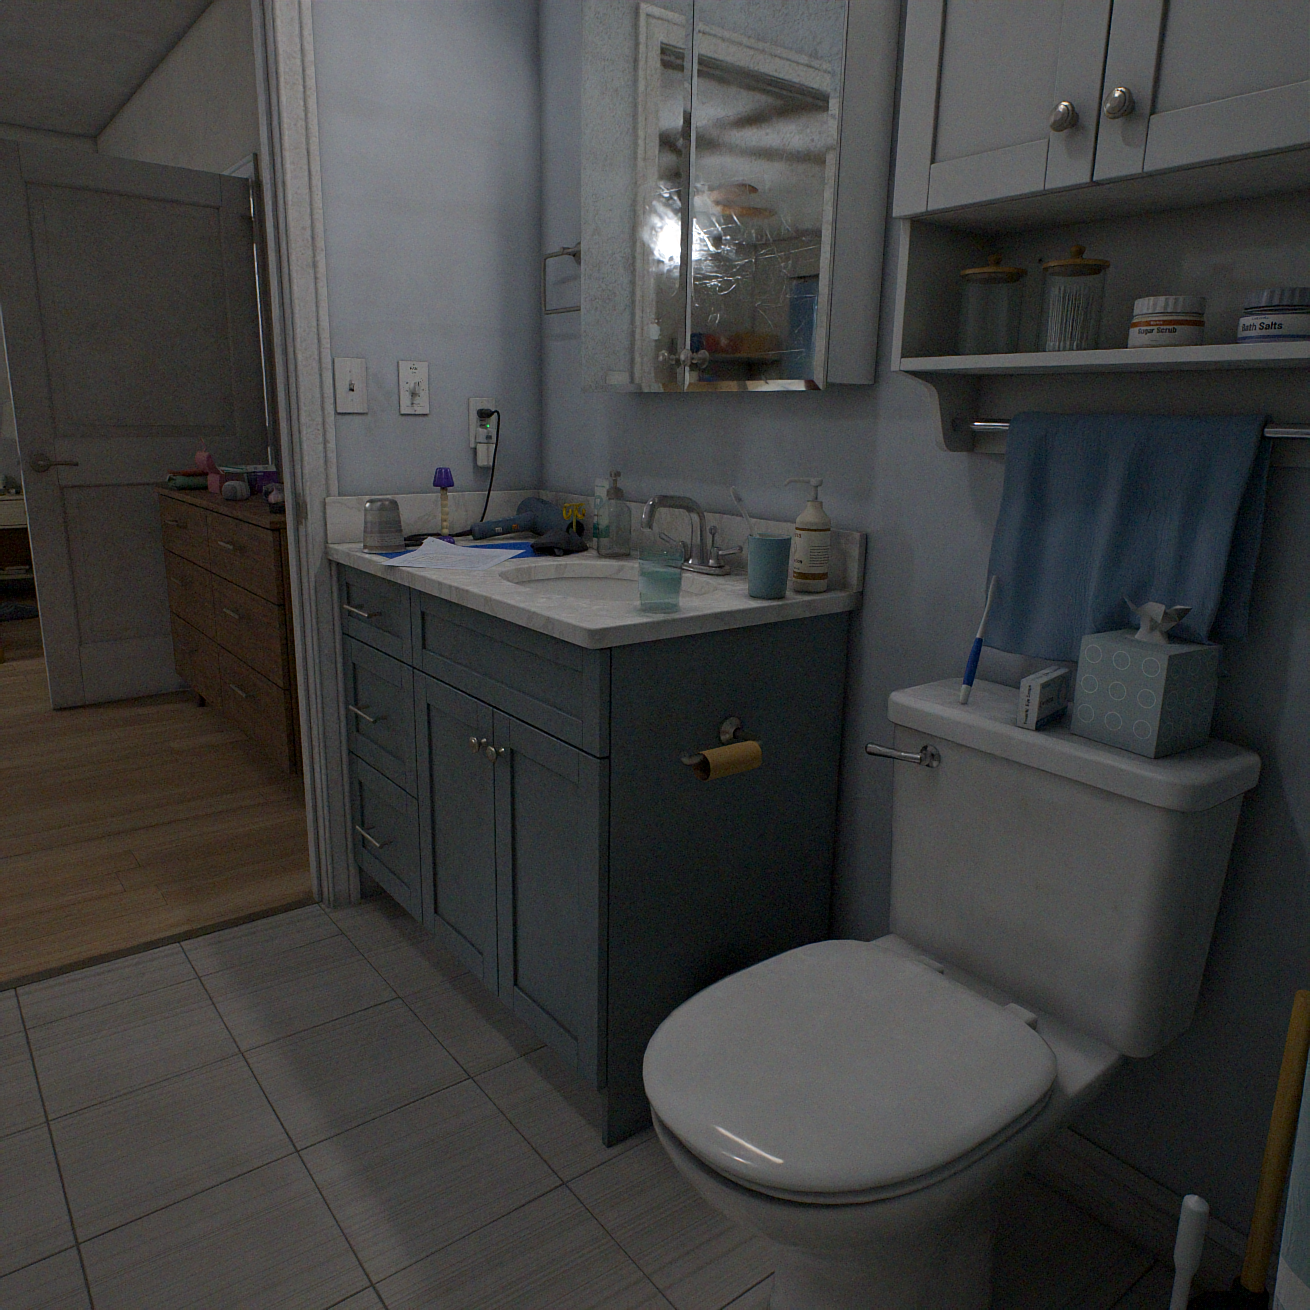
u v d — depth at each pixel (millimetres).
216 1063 1781
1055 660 1330
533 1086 1735
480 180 2213
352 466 2165
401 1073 1763
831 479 1710
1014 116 1150
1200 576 1166
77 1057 1791
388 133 2072
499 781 1683
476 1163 1556
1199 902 1178
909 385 1556
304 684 2236
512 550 2090
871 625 1681
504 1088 1729
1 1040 1834
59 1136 1597
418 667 1893
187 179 3749
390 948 2172
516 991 1736
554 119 2224
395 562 1900
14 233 3437
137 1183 1503
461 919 1902
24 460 3584
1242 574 1165
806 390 1729
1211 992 1302
